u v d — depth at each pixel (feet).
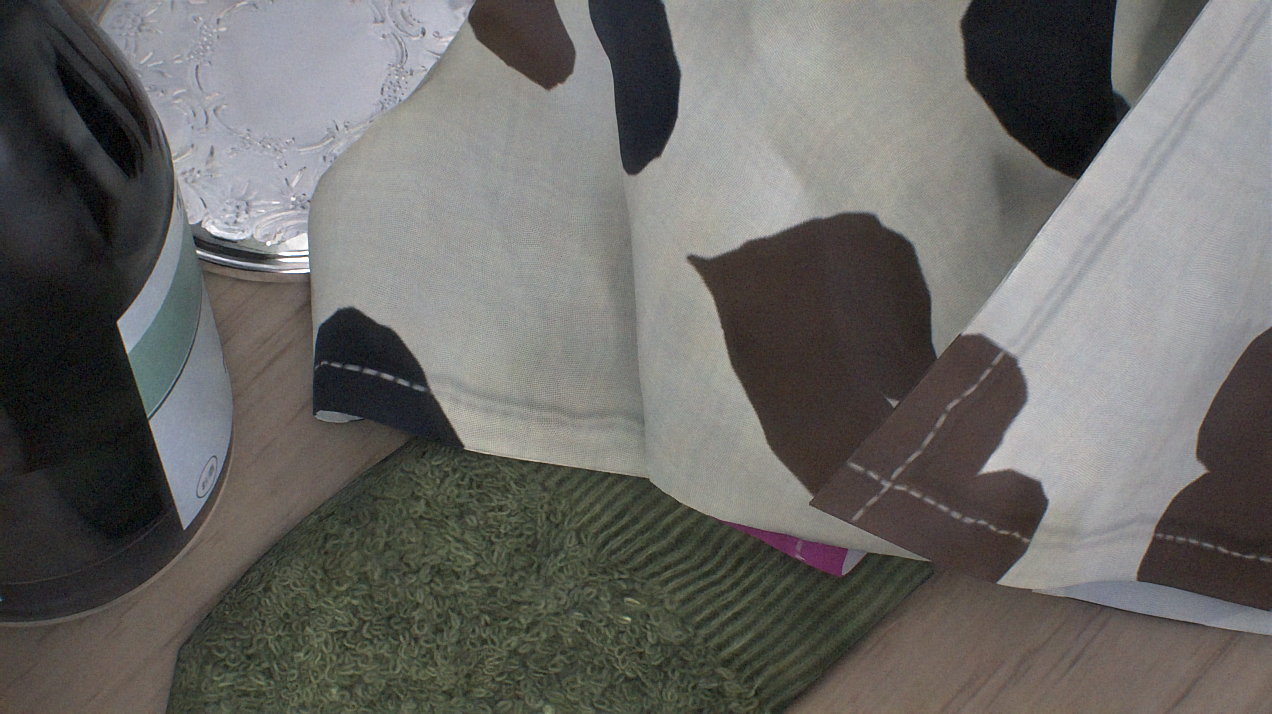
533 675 1.484
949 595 1.536
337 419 1.560
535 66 1.639
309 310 1.621
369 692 1.478
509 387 1.559
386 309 1.547
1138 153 1.207
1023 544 1.338
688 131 1.446
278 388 1.596
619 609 1.502
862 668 1.516
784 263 1.424
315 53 1.679
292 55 1.679
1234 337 1.402
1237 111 1.219
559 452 1.542
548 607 1.502
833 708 1.505
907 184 1.363
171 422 1.430
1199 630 1.526
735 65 1.422
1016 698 1.507
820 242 1.404
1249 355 1.475
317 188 1.587
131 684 1.509
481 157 1.597
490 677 1.483
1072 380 1.270
